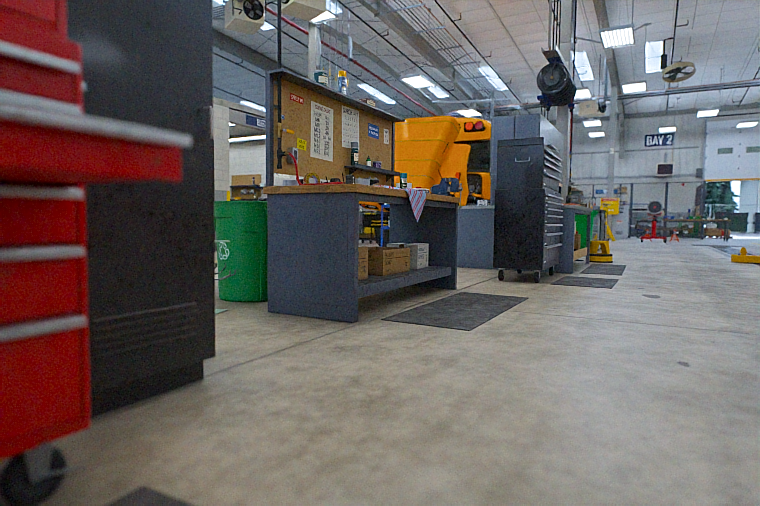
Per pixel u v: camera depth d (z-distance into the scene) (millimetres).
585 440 1463
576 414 1661
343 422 1576
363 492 1171
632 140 25629
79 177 908
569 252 6250
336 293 3148
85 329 1128
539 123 6340
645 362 2293
